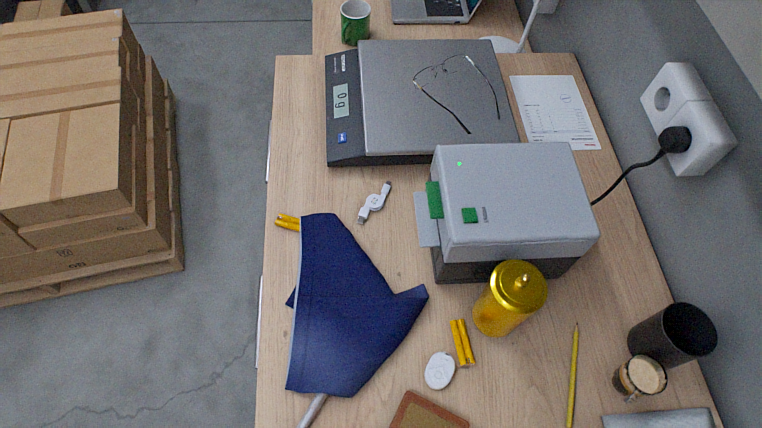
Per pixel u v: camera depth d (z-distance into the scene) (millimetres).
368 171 889
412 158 868
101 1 2488
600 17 975
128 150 1487
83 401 1486
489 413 679
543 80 1031
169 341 1595
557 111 985
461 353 710
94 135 1419
